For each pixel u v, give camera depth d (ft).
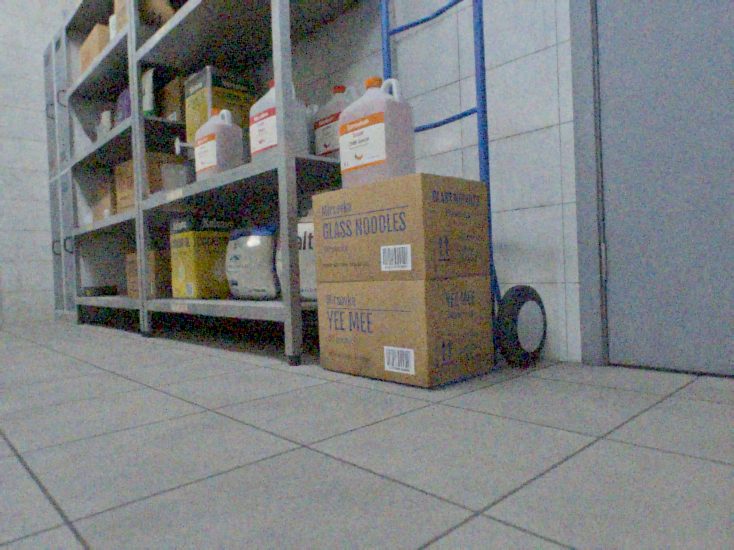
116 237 10.257
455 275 3.599
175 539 1.587
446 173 5.037
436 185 3.466
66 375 4.452
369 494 1.852
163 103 8.263
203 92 6.910
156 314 10.767
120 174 8.305
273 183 5.805
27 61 10.940
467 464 2.098
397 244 3.535
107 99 10.046
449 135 4.993
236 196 6.652
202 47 6.776
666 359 3.662
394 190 3.532
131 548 1.543
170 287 7.604
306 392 3.472
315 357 4.892
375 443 2.396
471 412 2.844
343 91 5.524
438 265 3.465
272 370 4.315
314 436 2.533
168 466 2.205
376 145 3.975
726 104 3.346
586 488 1.833
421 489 1.877
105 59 8.227
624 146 3.818
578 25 3.985
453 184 3.599
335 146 5.343
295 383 3.770
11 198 10.699
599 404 2.905
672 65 3.566
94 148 8.473
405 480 1.963
